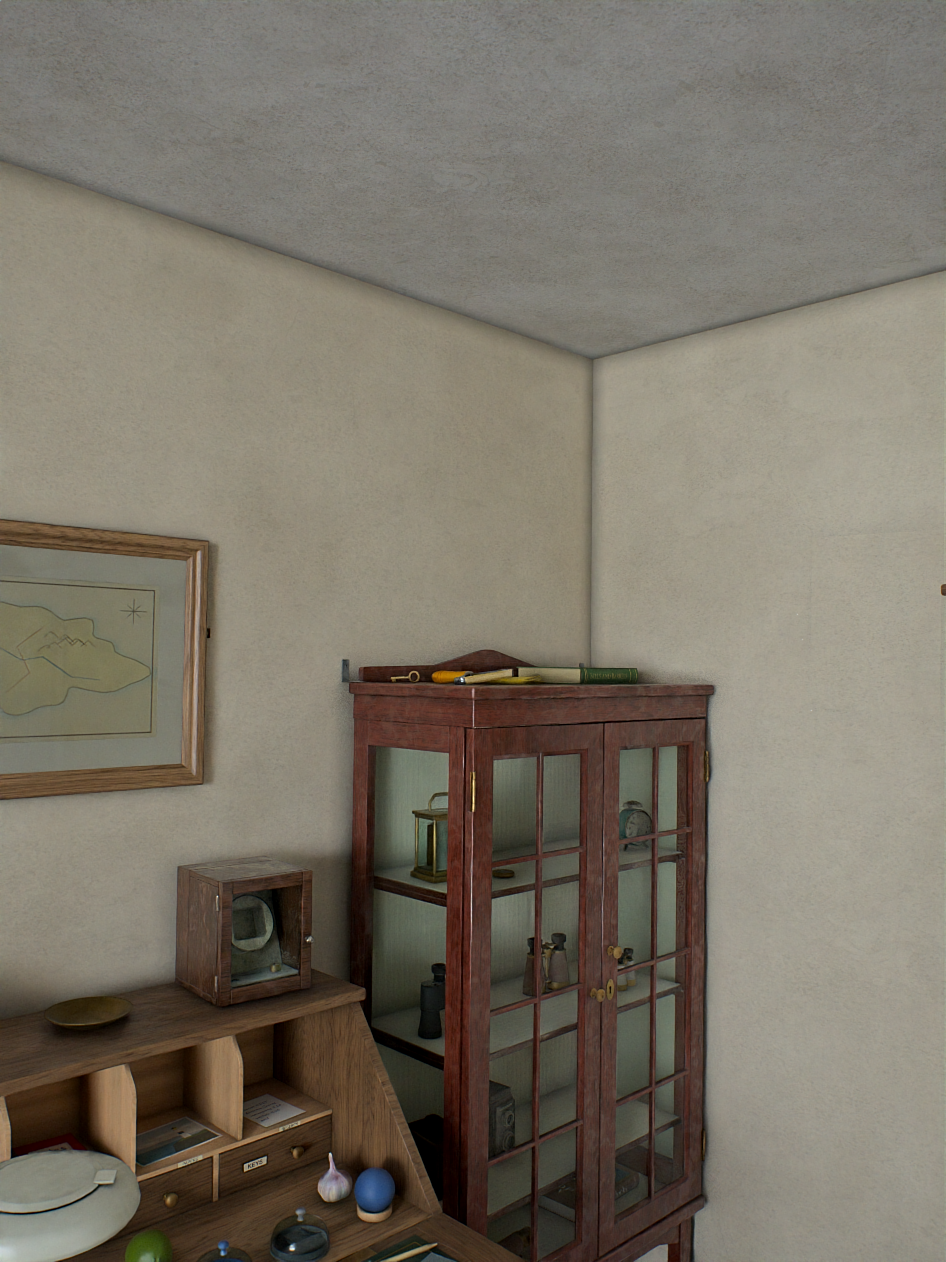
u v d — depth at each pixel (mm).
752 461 2332
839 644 2167
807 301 2225
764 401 2316
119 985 1747
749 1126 2270
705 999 2364
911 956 2031
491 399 2411
